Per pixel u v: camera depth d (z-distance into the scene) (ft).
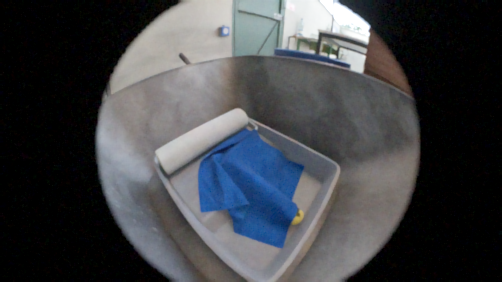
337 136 1.075
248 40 3.936
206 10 2.202
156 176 0.960
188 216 0.569
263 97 1.458
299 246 0.490
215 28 2.746
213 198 0.764
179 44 2.338
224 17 2.691
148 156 0.971
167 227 0.668
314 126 1.184
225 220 0.744
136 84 0.892
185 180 0.814
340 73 0.954
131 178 0.750
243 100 1.592
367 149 0.930
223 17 2.671
